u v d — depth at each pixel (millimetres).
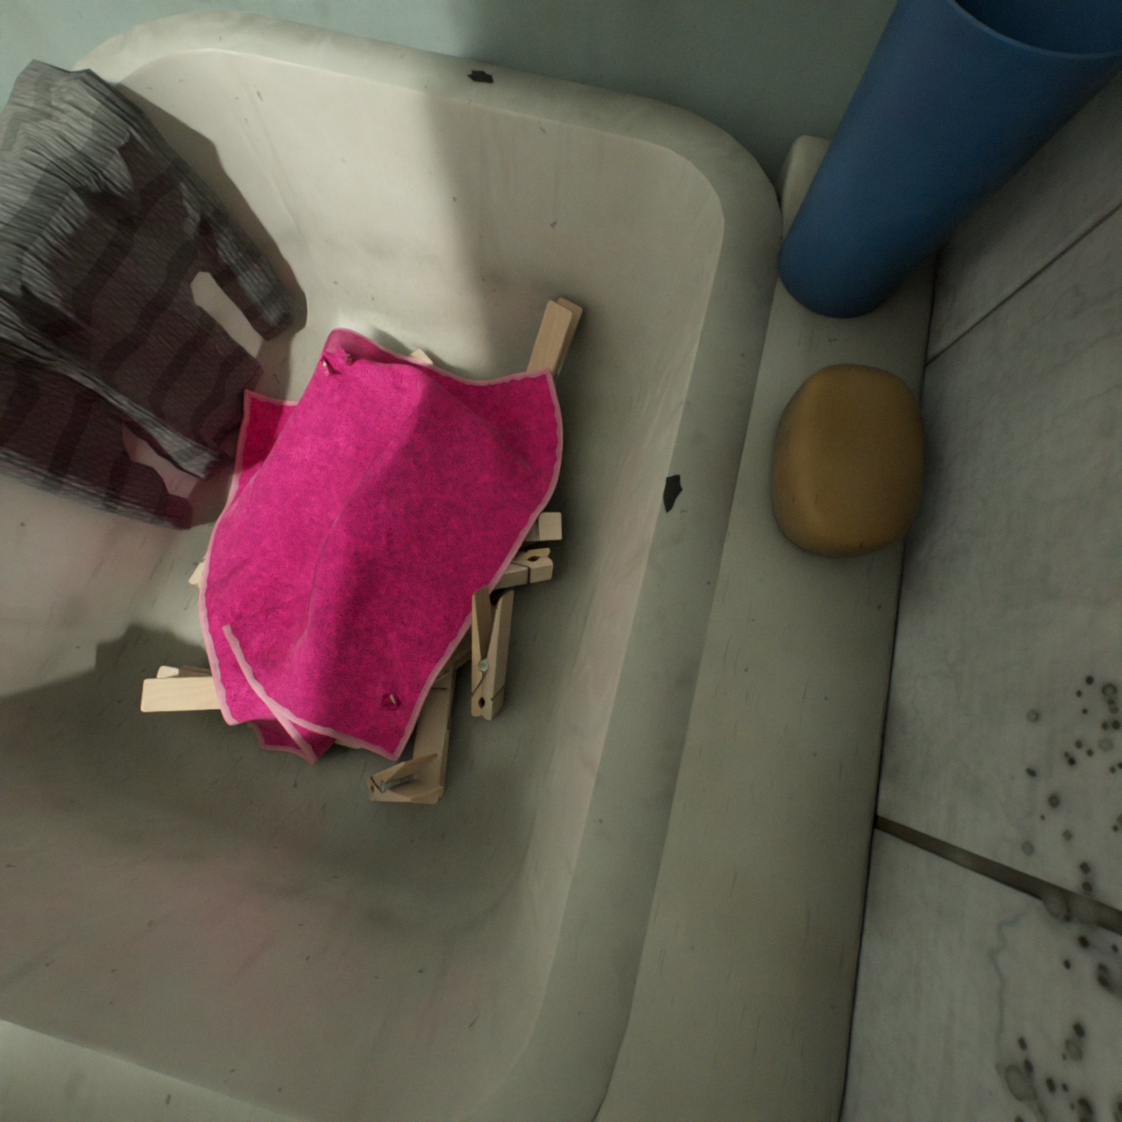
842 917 169
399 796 265
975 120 142
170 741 336
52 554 275
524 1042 161
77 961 186
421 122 266
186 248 300
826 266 204
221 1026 177
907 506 173
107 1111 155
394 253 348
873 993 159
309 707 296
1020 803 129
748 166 244
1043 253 172
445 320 391
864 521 172
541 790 273
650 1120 156
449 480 343
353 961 223
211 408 340
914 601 189
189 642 352
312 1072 169
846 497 173
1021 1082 113
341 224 338
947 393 202
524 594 365
